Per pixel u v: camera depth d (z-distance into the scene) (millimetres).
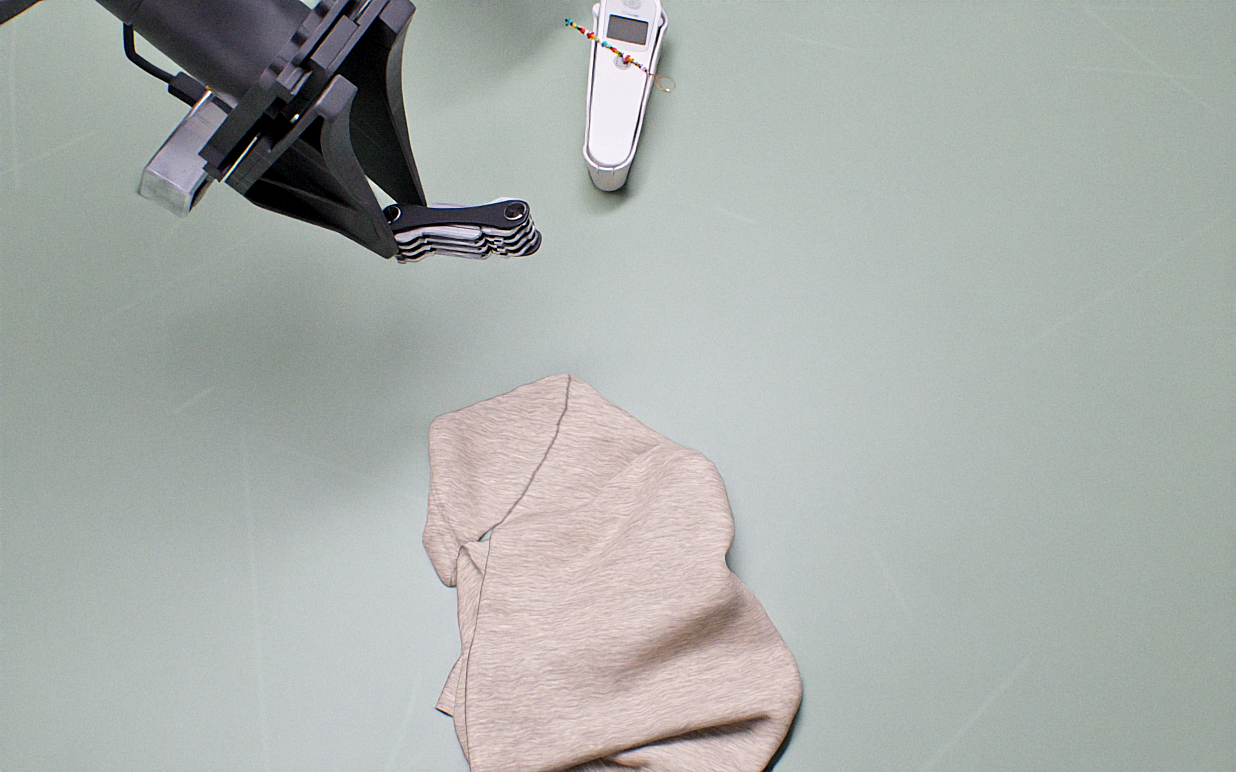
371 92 657
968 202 896
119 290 855
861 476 806
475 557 764
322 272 863
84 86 926
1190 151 917
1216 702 749
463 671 742
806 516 794
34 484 795
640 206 890
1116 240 884
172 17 601
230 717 736
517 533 767
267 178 650
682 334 848
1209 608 773
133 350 836
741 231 883
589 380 832
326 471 802
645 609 723
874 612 769
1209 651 762
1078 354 846
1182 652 762
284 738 732
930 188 900
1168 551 788
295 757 727
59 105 919
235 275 861
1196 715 746
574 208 888
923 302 861
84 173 894
